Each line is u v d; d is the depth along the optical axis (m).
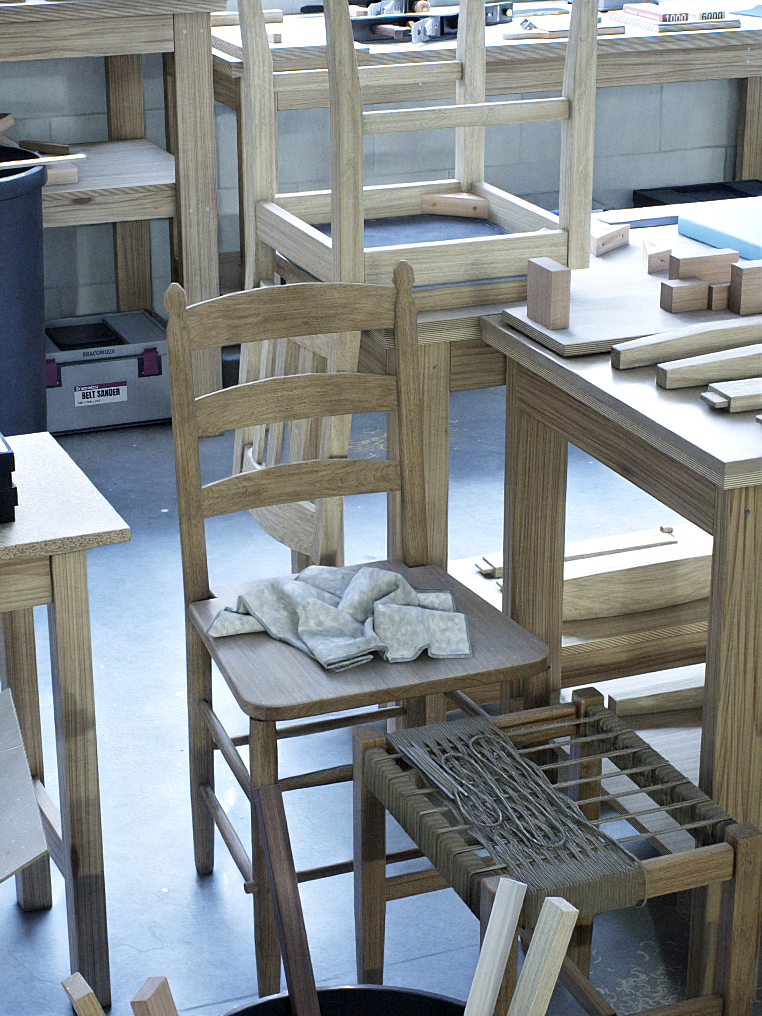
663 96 6.011
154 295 5.628
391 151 5.749
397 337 2.991
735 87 6.091
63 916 3.018
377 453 4.923
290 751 3.500
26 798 2.078
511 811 2.408
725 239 3.428
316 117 5.634
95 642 3.916
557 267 2.911
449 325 3.061
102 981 2.789
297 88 3.339
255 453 3.411
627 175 6.053
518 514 3.128
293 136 5.627
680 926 2.989
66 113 5.374
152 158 5.100
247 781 2.775
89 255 5.523
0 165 4.181
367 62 4.808
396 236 3.343
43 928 2.988
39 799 2.892
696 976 2.774
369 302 2.982
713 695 2.627
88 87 5.373
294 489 3.014
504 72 5.012
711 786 2.664
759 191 5.739
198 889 3.087
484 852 3.186
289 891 2.128
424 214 3.492
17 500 2.542
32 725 2.931
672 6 5.316
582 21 3.046
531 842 2.354
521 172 5.921
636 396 2.703
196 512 2.922
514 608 3.182
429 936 2.966
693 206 3.759
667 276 3.286
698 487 2.590
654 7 5.282
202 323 2.893
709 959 2.756
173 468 4.827
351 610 2.831
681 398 2.695
